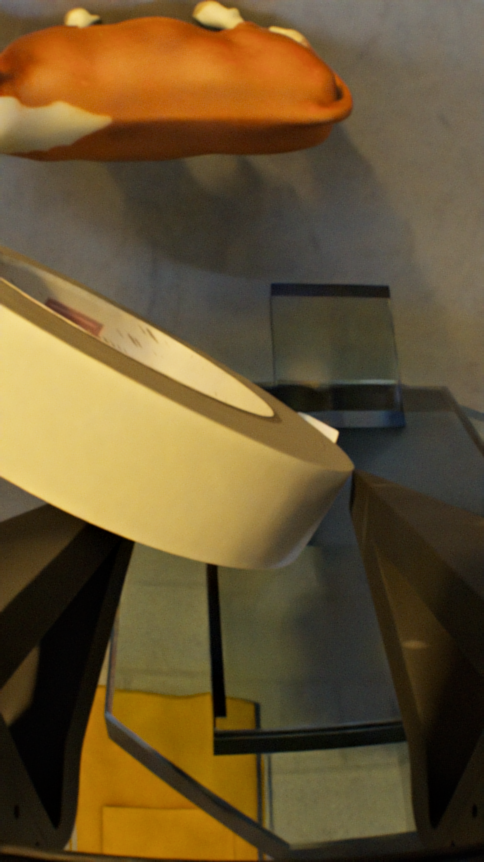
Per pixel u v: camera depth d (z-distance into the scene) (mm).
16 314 98
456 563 90
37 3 197
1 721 75
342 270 291
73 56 158
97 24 200
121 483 104
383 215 271
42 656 111
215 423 106
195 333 313
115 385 100
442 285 298
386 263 288
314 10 206
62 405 100
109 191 257
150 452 104
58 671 108
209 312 304
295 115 166
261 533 121
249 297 299
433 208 268
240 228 273
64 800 97
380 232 277
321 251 283
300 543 138
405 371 336
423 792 97
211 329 312
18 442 100
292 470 118
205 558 116
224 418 114
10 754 77
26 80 157
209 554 116
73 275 285
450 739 98
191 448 106
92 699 113
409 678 107
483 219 272
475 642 80
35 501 399
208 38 163
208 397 126
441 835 88
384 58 220
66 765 99
